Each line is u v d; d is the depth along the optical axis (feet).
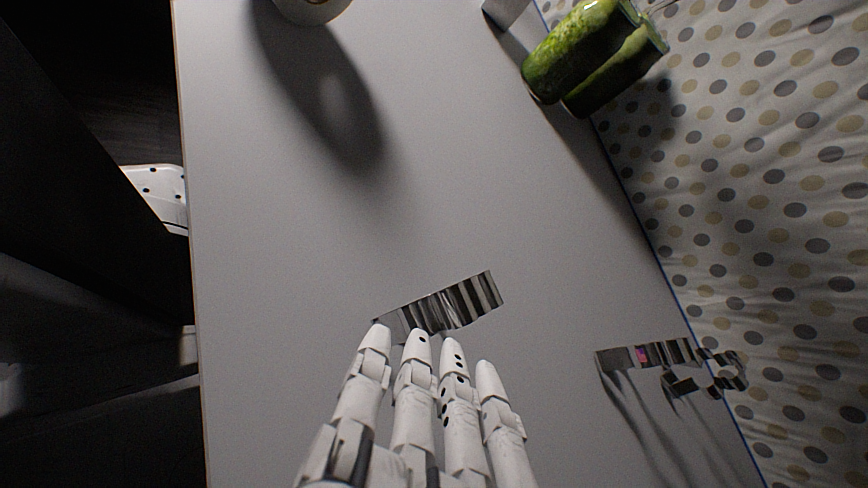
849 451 1.440
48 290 0.490
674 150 1.878
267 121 0.792
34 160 0.466
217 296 0.596
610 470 1.036
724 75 1.691
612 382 1.227
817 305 1.487
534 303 1.132
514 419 0.426
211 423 0.526
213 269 0.609
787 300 1.559
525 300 1.109
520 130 1.575
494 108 1.504
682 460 1.305
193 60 0.741
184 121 0.679
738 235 1.683
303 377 0.628
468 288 0.589
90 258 0.569
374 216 0.872
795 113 1.506
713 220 1.758
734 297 1.709
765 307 1.620
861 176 1.372
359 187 0.879
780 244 1.567
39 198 0.462
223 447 0.524
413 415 0.338
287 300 0.664
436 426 0.749
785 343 1.573
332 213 0.801
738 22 1.640
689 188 1.833
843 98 1.397
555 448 0.936
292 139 0.814
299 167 0.795
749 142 1.632
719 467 1.461
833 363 1.460
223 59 0.786
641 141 2.009
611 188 2.003
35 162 0.468
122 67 2.970
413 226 0.939
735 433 1.700
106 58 2.921
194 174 0.652
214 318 0.581
